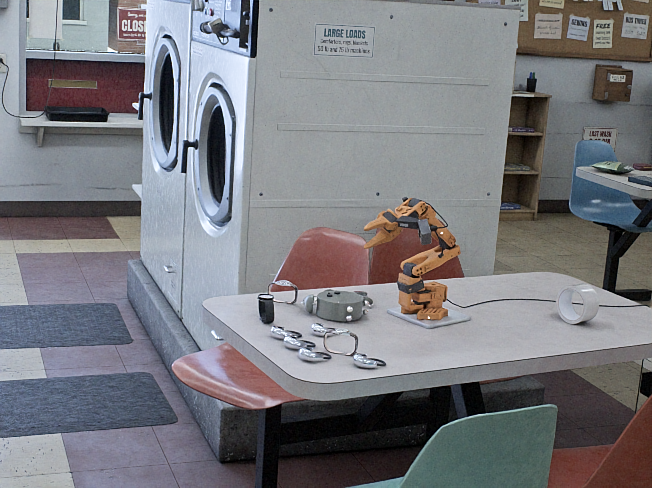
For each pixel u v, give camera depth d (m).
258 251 3.341
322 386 2.108
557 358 2.371
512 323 2.581
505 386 3.732
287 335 2.340
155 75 4.627
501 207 7.498
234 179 3.366
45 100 6.691
